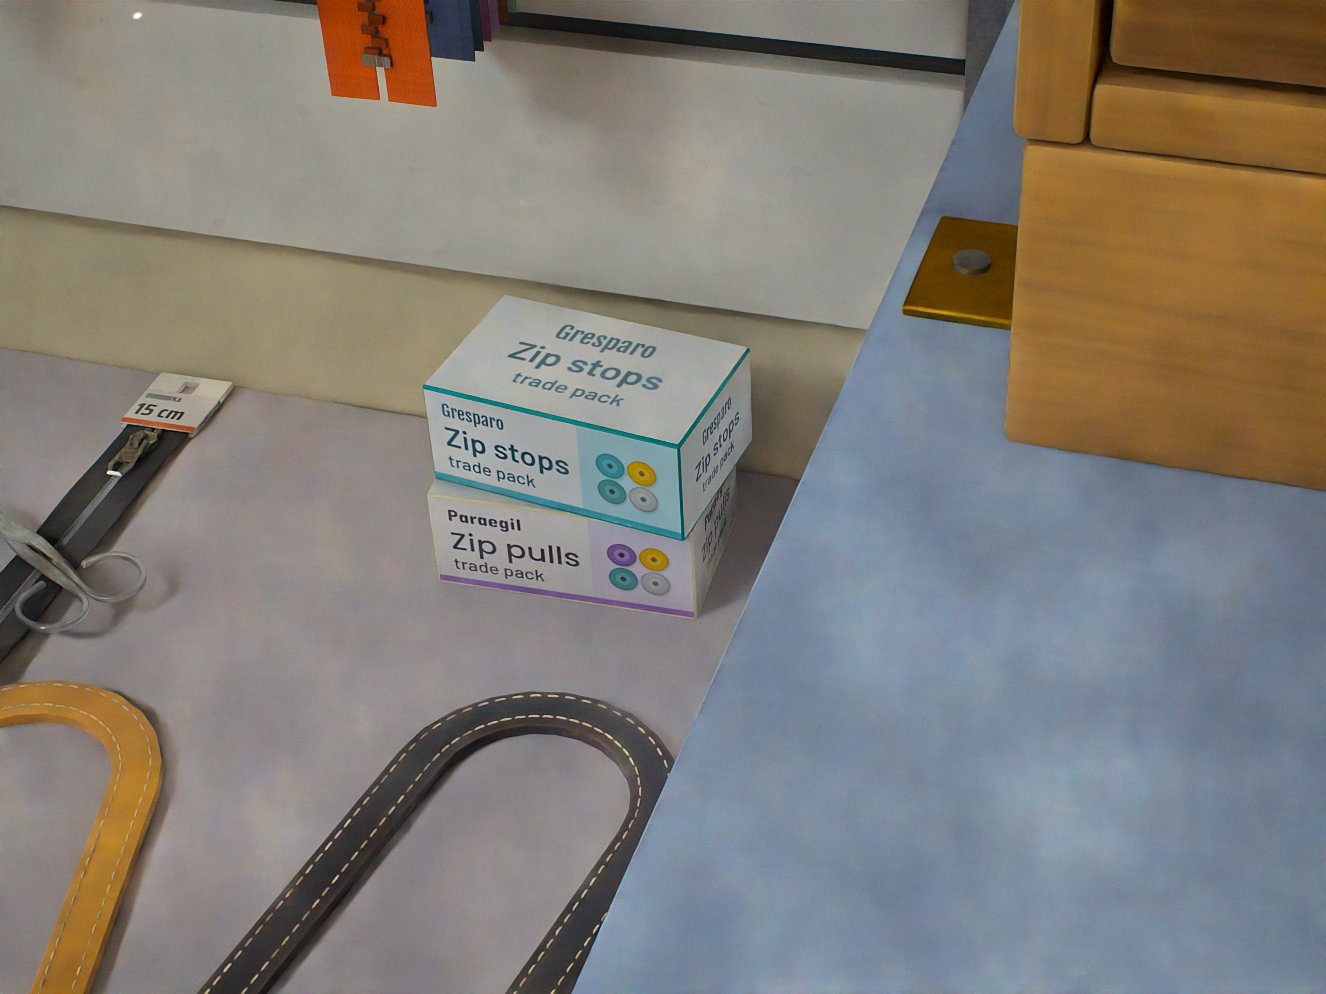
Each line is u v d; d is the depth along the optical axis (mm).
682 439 673
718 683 326
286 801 666
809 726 316
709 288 726
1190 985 275
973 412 376
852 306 712
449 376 706
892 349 393
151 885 641
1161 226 332
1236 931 282
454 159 727
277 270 809
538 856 643
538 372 705
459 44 639
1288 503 352
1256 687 318
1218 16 308
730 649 332
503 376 705
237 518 780
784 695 322
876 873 293
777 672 326
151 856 650
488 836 651
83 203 796
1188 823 298
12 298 865
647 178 707
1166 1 309
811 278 710
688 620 725
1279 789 302
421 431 818
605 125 699
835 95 664
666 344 715
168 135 762
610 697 697
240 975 604
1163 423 355
